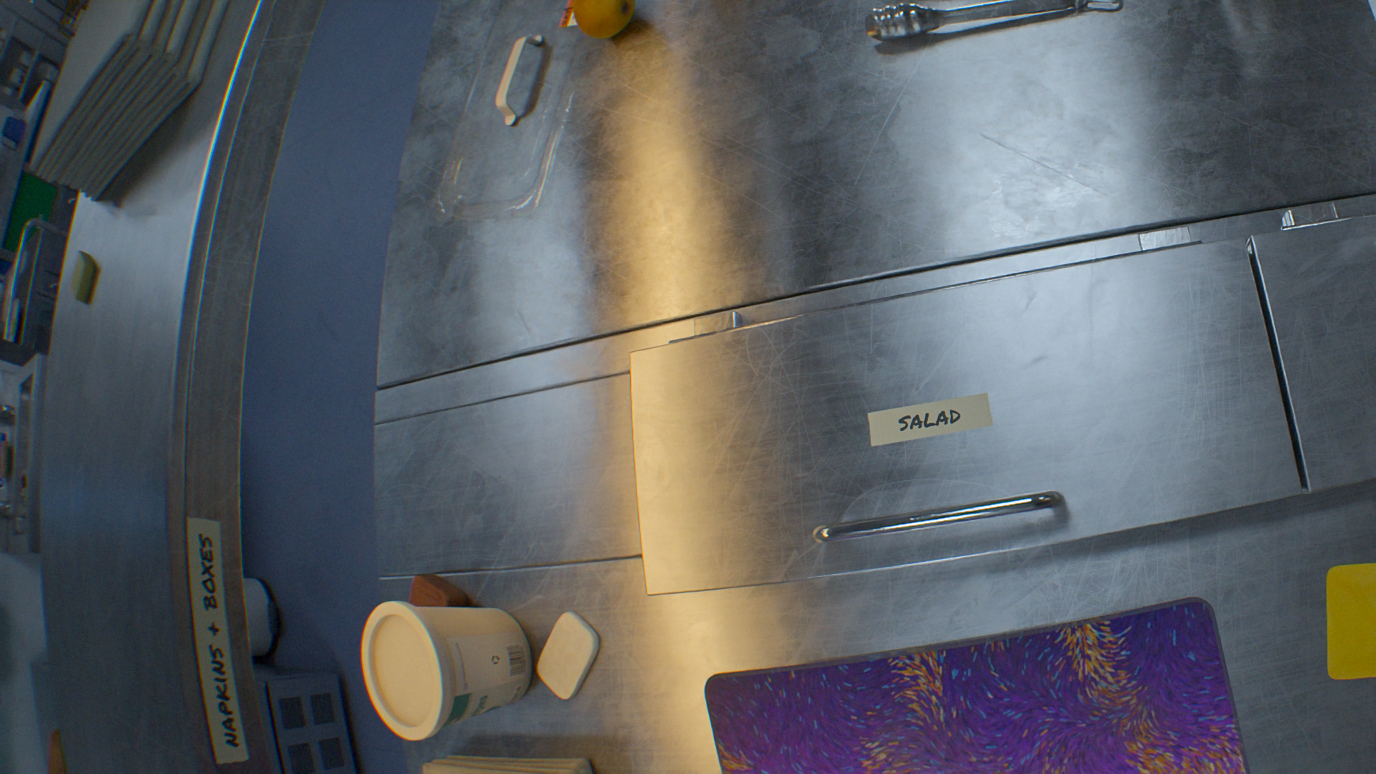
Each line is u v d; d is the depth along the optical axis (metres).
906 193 0.594
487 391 0.550
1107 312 0.535
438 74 0.637
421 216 0.593
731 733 0.485
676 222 0.588
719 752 0.481
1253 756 0.490
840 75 0.622
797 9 0.641
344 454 1.395
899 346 0.528
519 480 0.531
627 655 0.499
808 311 0.569
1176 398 0.520
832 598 0.516
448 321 0.565
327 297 1.505
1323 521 0.532
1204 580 0.522
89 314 0.165
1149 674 0.503
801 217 0.589
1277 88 0.619
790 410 0.516
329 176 1.605
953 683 0.500
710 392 0.518
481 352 0.558
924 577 0.521
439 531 0.517
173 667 0.128
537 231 0.587
